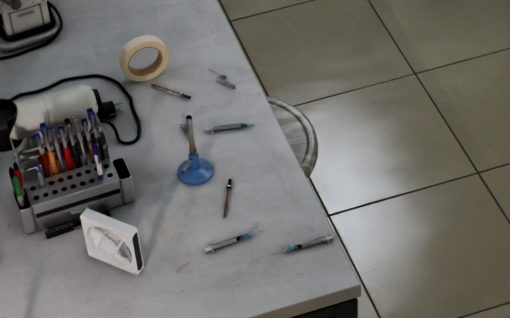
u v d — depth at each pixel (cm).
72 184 273.6
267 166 285.5
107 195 276.0
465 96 408.3
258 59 425.0
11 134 281.4
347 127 401.5
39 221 273.5
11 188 284.8
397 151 393.4
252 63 423.8
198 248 270.4
